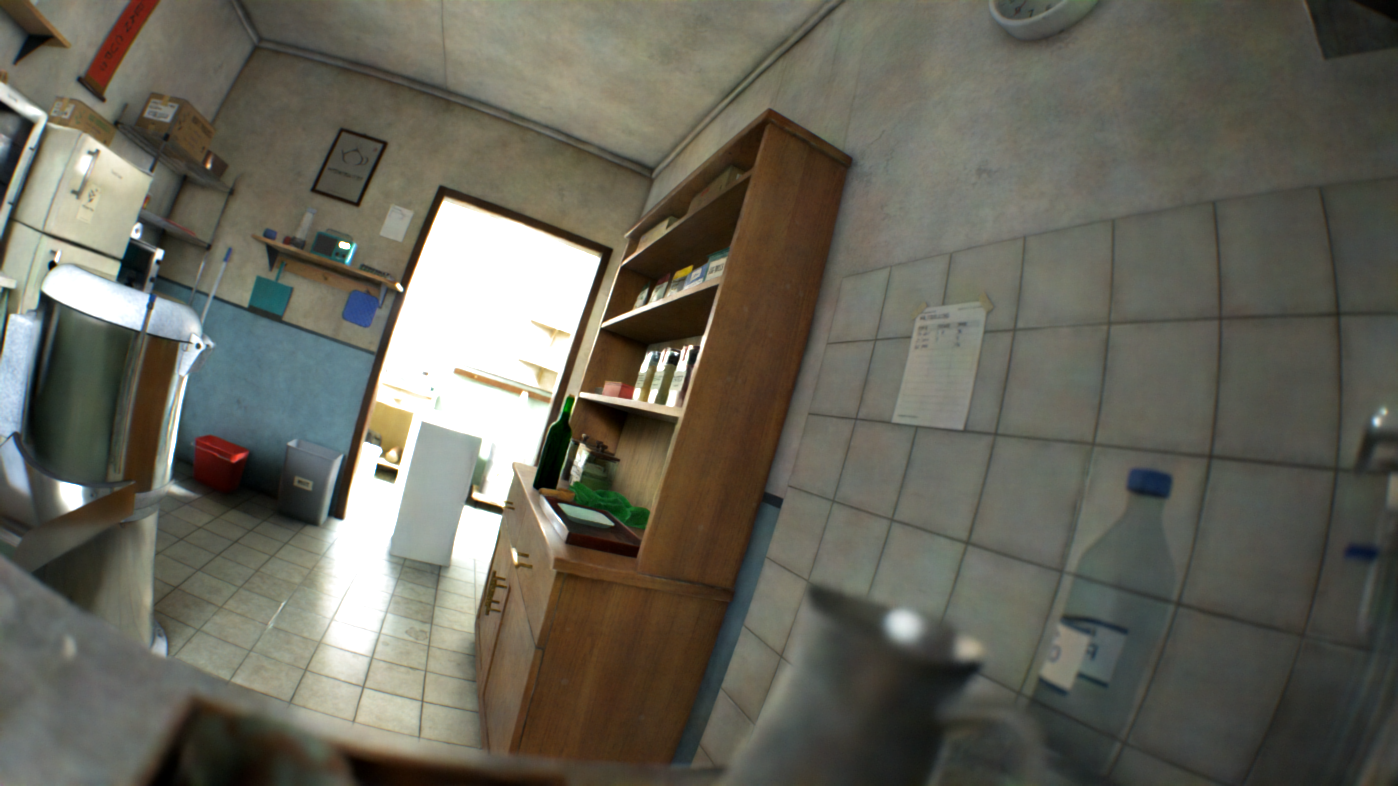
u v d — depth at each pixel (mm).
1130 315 475
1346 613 159
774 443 1114
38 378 563
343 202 2638
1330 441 221
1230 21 315
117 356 702
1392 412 153
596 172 3203
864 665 178
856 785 165
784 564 959
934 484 702
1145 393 439
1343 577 174
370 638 1639
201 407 2339
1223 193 366
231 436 2422
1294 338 273
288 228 2517
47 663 106
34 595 135
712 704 1010
